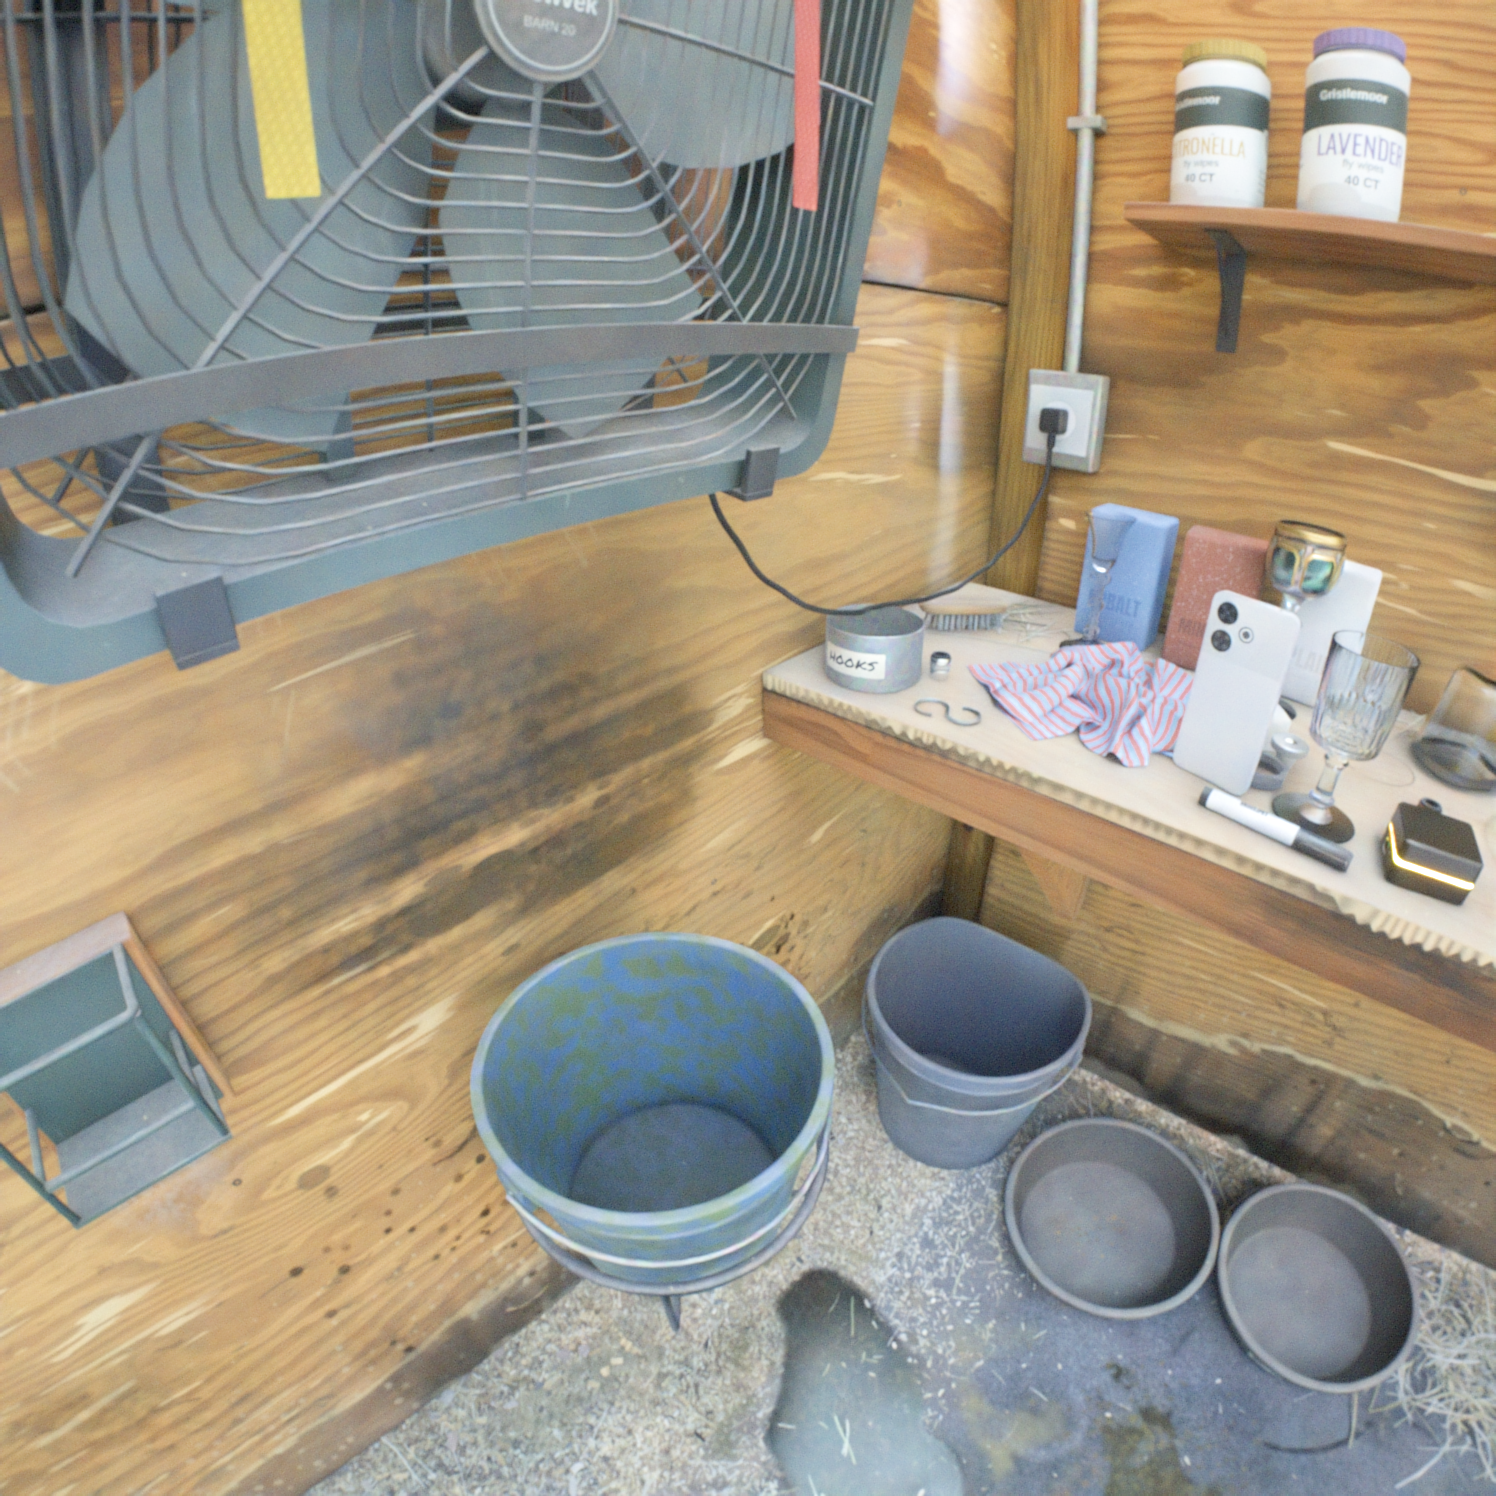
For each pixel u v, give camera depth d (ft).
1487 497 1.944
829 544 2.738
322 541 1.006
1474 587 2.084
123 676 1.189
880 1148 3.929
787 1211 1.766
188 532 0.991
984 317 3.020
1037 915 4.122
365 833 1.721
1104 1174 3.628
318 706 1.534
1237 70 1.658
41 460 0.953
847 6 1.035
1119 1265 3.159
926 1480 2.392
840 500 2.697
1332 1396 2.374
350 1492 2.217
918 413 2.884
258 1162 1.712
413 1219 2.239
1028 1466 2.395
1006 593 3.471
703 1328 3.054
